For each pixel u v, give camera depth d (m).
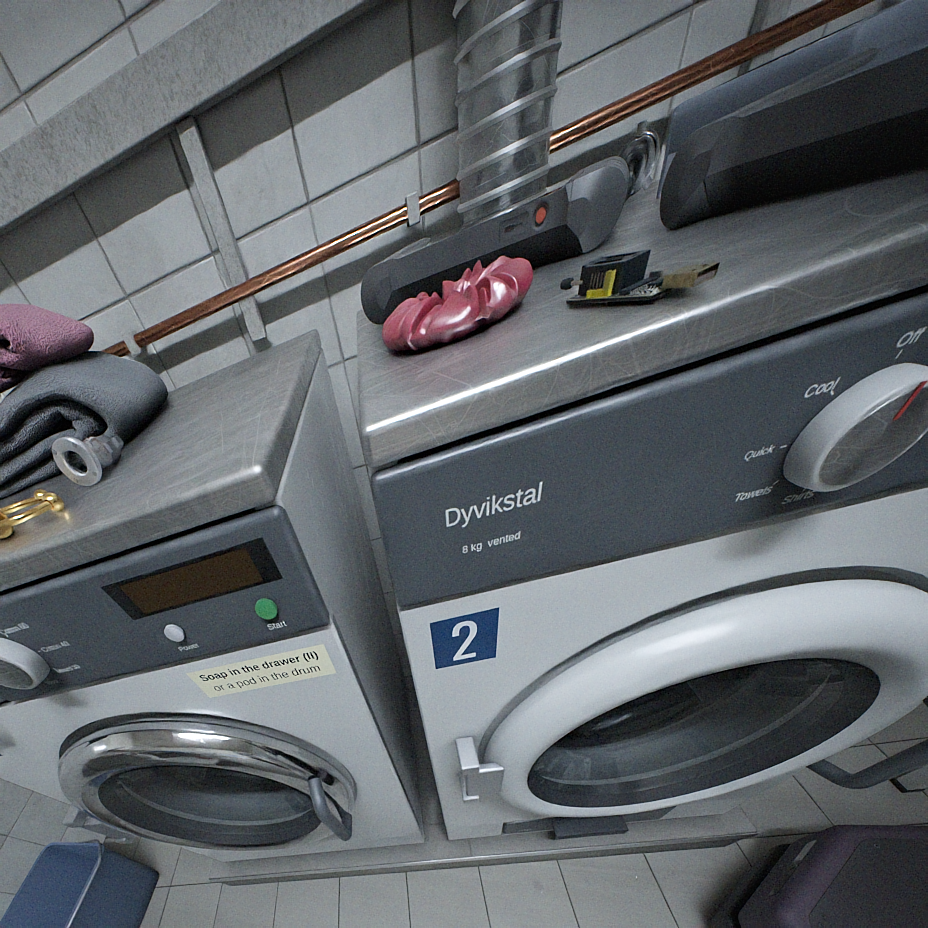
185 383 0.608
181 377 0.601
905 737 0.843
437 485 0.211
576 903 0.833
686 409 0.184
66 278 0.513
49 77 0.398
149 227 0.479
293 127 0.425
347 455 0.622
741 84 0.271
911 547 0.255
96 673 0.340
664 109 0.420
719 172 0.224
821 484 0.198
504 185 0.383
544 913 0.839
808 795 0.831
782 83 0.256
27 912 0.985
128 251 0.494
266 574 0.257
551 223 0.284
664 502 0.222
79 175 0.428
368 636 0.507
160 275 0.512
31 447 0.371
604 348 0.167
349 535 0.488
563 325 0.194
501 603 0.287
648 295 0.173
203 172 0.432
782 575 0.280
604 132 0.430
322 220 0.477
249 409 0.302
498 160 0.371
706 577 0.272
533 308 0.234
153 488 0.236
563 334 0.185
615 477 0.210
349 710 0.405
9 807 1.061
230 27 0.362
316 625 0.297
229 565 0.250
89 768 0.417
